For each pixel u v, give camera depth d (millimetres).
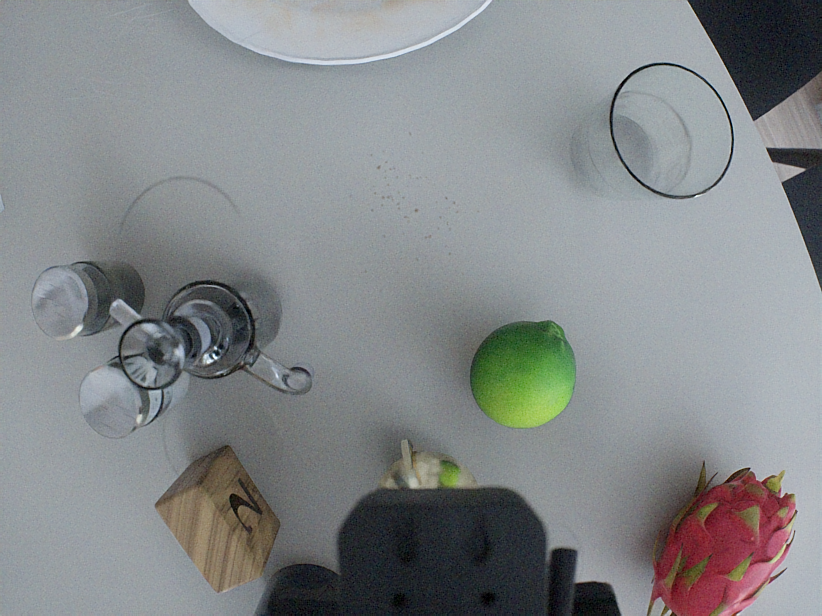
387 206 371
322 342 373
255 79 361
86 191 358
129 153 359
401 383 378
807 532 406
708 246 385
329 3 354
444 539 139
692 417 391
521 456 385
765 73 696
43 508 367
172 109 359
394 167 370
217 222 365
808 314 393
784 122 1155
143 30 354
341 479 379
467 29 368
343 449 378
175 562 375
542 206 377
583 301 382
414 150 370
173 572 376
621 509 392
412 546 140
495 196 375
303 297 371
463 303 377
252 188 365
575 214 378
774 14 700
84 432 366
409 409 379
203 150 362
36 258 358
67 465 367
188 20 356
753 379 393
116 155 358
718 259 386
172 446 371
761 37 698
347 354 375
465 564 138
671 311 386
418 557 138
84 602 373
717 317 388
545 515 388
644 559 396
